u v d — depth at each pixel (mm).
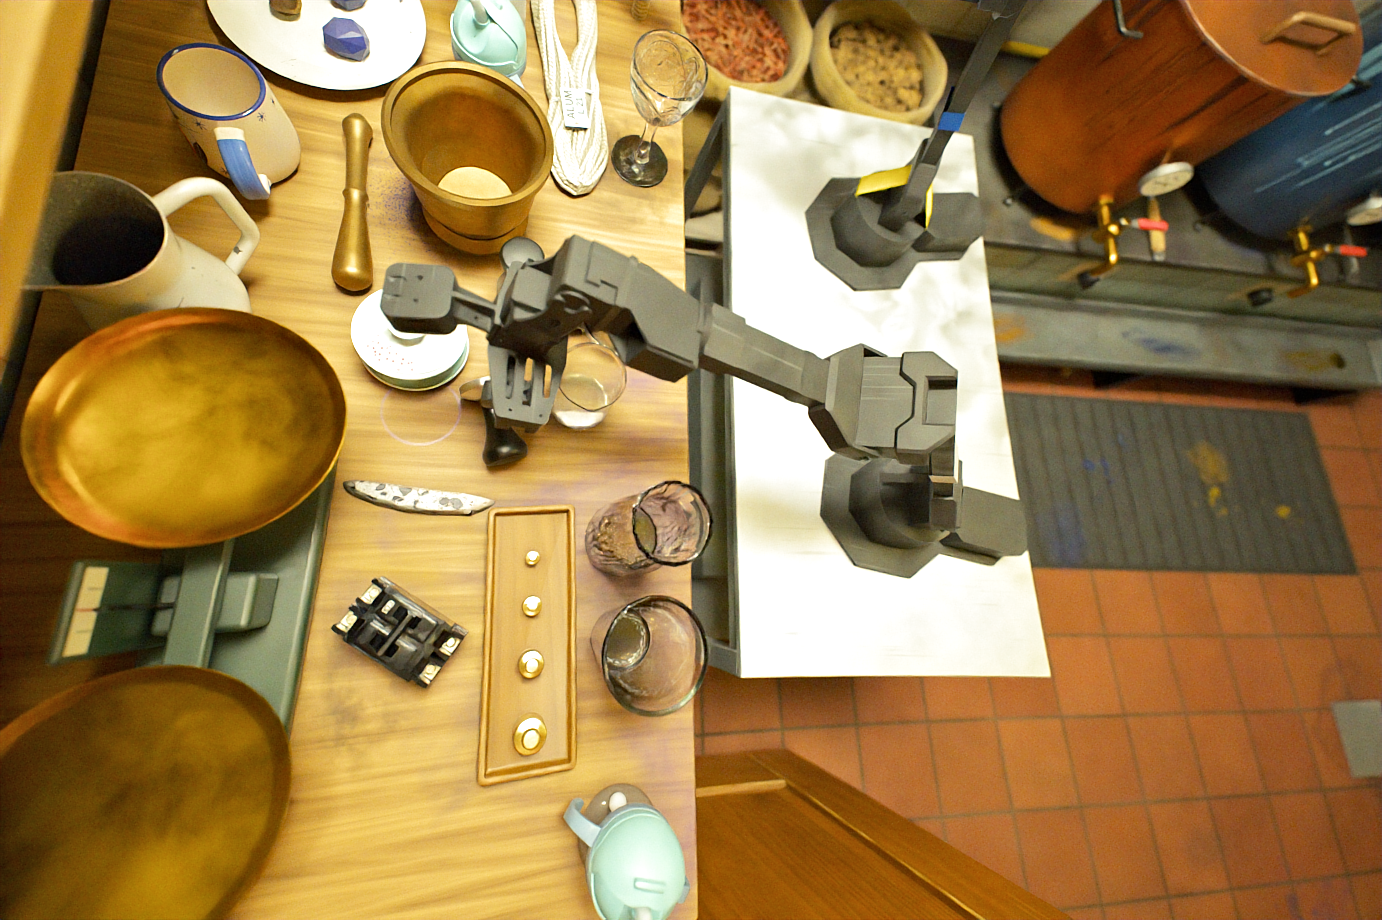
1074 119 1355
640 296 438
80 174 461
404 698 575
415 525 613
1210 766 1813
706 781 1263
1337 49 1211
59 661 392
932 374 541
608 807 598
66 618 396
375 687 572
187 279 504
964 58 1639
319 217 665
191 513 461
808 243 1009
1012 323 1815
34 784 411
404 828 553
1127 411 2079
